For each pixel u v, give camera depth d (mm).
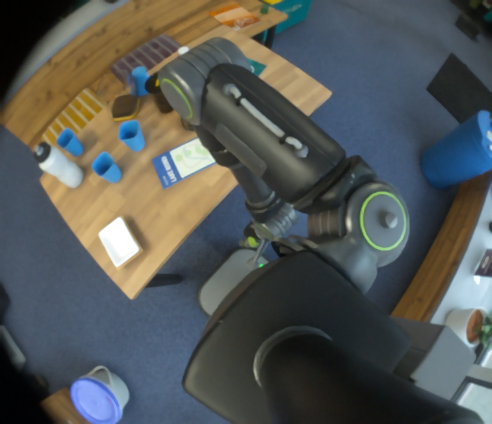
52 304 1179
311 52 1873
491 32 2887
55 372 1073
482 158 1275
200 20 1241
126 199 715
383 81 1949
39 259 1210
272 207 462
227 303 236
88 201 688
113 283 1305
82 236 665
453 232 1487
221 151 361
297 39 1883
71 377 1100
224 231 1485
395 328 218
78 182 673
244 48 896
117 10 792
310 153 249
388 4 2349
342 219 256
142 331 1286
